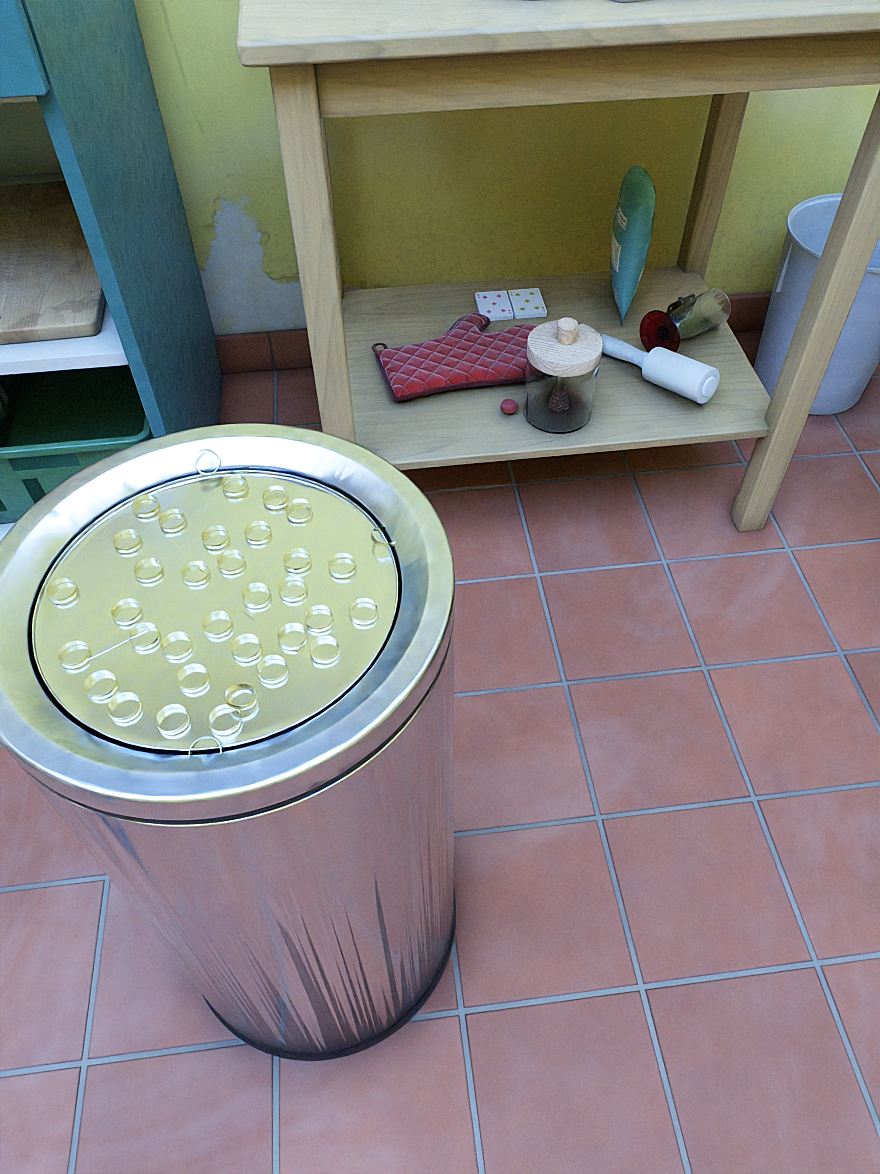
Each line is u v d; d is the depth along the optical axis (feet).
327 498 2.017
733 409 4.181
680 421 4.128
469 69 2.731
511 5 2.666
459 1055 3.006
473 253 5.077
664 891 3.362
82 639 1.755
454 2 2.687
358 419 4.158
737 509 4.542
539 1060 2.994
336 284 3.195
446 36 2.544
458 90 2.774
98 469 2.000
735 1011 3.087
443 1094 2.931
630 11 2.624
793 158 4.875
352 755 1.568
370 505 1.969
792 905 3.329
